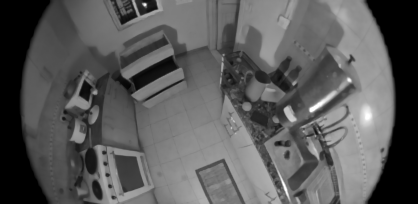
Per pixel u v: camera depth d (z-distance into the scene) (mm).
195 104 1732
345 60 134
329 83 202
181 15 1527
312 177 426
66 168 289
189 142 1454
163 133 1521
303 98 338
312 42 418
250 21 875
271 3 536
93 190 370
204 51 2379
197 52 2371
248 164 918
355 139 213
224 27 1902
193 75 2025
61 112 440
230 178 1195
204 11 1606
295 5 374
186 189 1141
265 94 762
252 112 701
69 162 367
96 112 722
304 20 384
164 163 1311
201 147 1418
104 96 862
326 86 217
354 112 234
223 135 1485
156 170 1257
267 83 582
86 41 896
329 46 180
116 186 541
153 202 880
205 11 1611
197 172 1252
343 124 327
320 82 239
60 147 317
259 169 688
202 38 2154
